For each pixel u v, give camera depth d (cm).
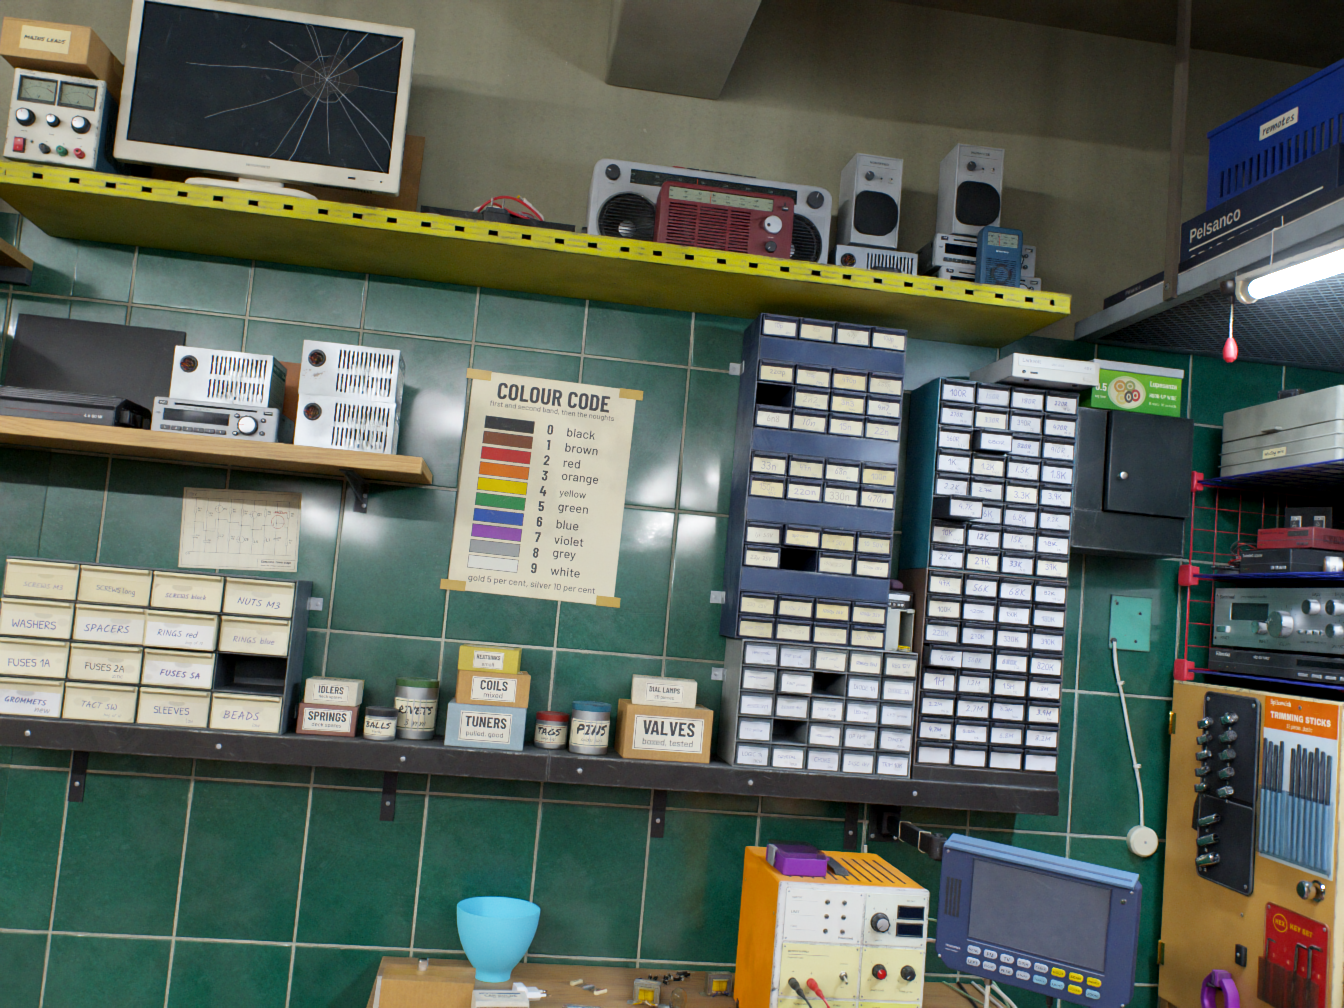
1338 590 194.1
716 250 198.4
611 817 218.6
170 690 193.6
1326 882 184.2
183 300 215.0
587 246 195.5
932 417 218.6
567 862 216.9
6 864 204.2
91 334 211.7
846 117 235.0
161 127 194.0
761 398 227.4
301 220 190.0
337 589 214.9
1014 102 240.0
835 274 200.9
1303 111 199.4
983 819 228.0
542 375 222.8
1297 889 186.3
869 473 213.4
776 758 207.4
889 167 220.1
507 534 219.5
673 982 210.4
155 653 194.4
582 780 201.8
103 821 206.8
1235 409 241.3
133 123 193.4
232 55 196.3
